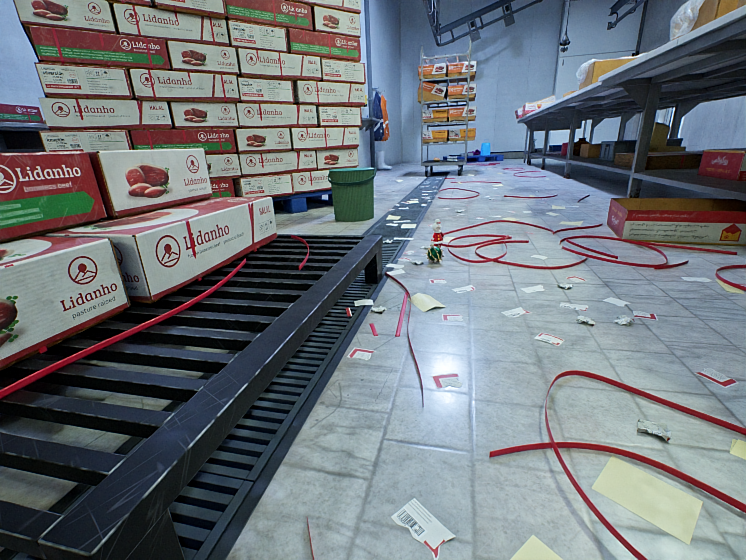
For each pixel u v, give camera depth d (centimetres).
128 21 203.5
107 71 201.4
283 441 63.7
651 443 59.8
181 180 116.2
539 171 557.3
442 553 45.2
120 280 76.4
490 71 957.3
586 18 863.0
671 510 49.0
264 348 61.4
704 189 181.2
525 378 77.5
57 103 193.7
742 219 155.3
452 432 64.0
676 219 163.7
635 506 49.7
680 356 82.6
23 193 75.7
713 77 230.7
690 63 197.0
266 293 85.7
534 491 52.6
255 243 120.8
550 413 67.3
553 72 926.4
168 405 74.3
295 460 59.7
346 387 77.3
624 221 172.1
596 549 44.8
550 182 421.0
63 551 31.4
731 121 547.5
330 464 58.7
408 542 46.6
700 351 84.2
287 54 255.0
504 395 72.7
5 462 42.5
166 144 228.1
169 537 39.7
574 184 393.1
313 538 47.6
